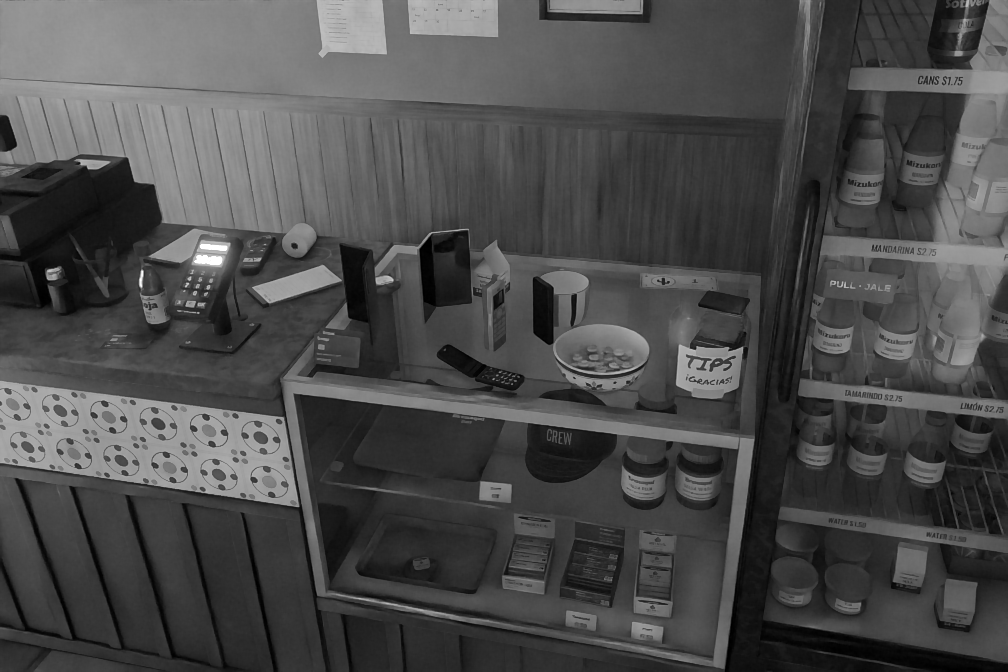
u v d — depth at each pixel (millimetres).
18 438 1852
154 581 1986
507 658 1824
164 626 2049
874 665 1785
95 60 3197
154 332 1764
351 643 1930
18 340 1750
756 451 1675
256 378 1616
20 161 3481
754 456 1714
